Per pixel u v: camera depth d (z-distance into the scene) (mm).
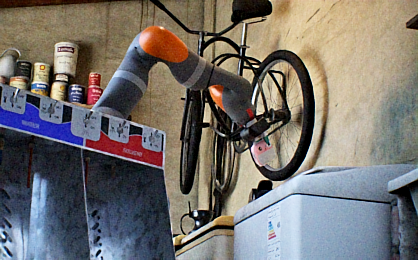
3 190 2060
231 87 3644
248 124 3715
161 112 6240
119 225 2149
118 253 2126
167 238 2009
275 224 2779
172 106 6275
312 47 4588
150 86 6278
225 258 3216
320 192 2694
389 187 2649
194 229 4110
